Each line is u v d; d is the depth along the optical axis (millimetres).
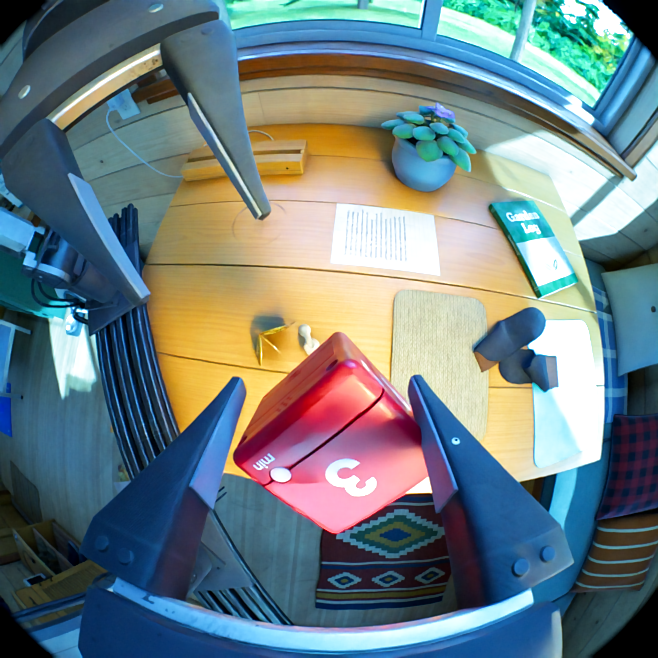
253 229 417
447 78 306
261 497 946
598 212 485
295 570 835
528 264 371
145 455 292
